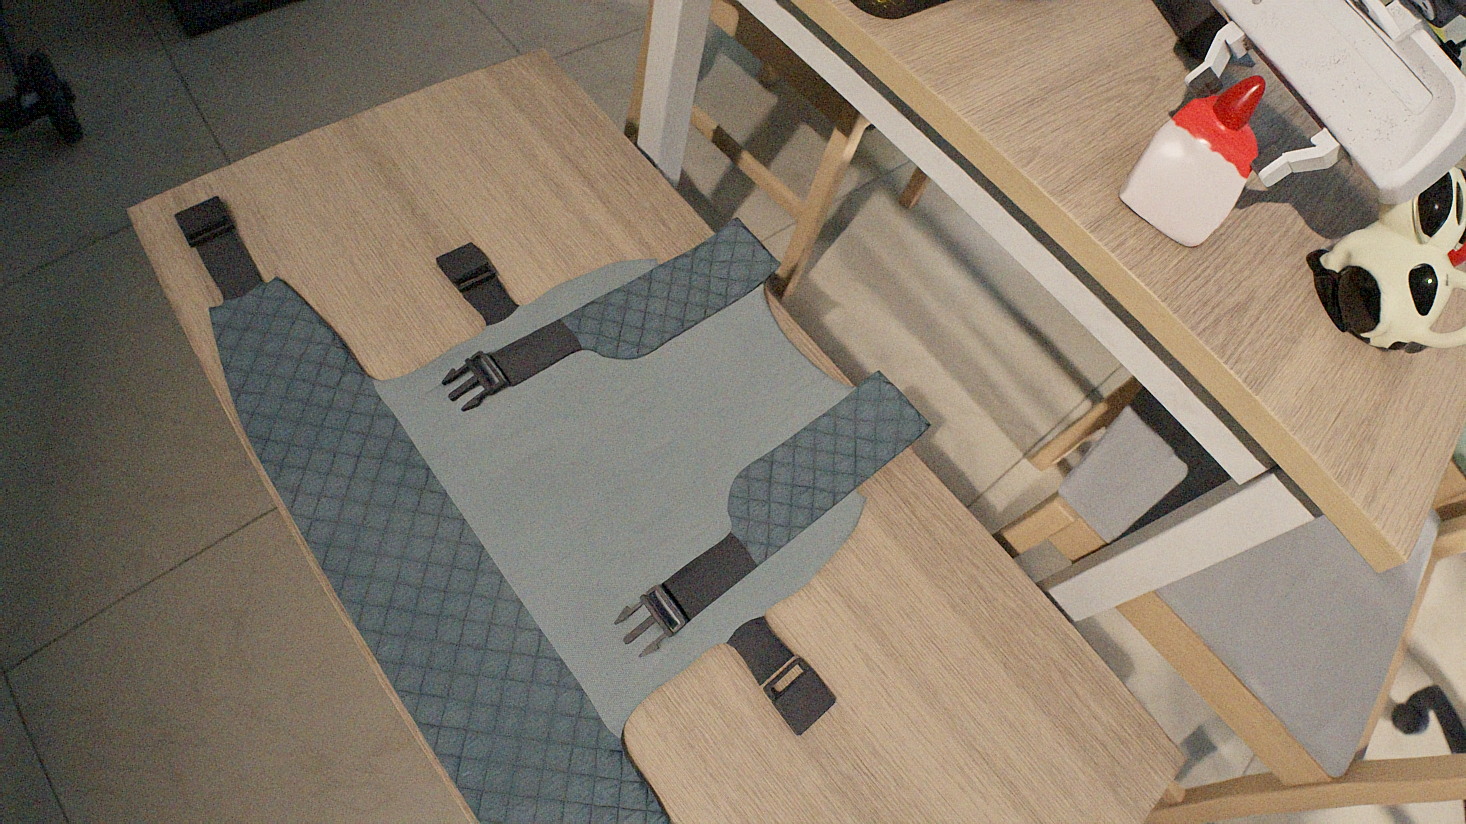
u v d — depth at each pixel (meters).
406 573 0.561
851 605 0.626
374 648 0.531
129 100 1.267
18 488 0.922
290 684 0.896
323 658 0.920
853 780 0.560
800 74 1.027
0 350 1.003
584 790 0.516
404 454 0.605
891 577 0.645
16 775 0.762
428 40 1.480
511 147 0.791
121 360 1.041
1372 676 0.687
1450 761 0.549
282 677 0.898
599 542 0.602
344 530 0.566
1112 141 0.526
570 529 0.602
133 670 0.859
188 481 0.984
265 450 0.580
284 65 1.376
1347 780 0.633
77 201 1.148
